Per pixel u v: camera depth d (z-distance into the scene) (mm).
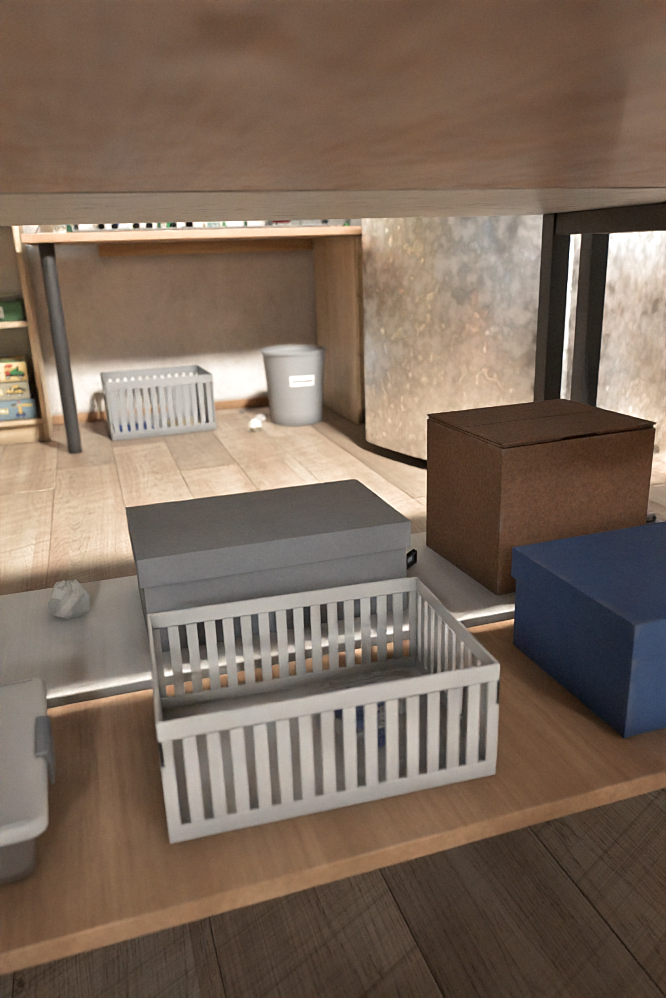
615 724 714
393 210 1145
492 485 972
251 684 787
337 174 578
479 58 236
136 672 845
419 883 827
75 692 811
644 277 2156
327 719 601
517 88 283
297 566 909
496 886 820
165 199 773
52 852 592
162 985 721
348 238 2846
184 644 892
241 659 865
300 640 786
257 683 788
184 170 517
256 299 3304
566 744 700
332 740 608
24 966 515
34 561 1749
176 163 476
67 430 2680
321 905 803
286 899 812
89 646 906
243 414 3274
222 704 775
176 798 586
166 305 3195
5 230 2907
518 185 744
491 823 612
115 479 2375
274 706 584
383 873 842
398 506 2039
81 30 193
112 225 2551
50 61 222
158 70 237
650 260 2156
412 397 2325
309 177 594
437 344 2195
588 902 796
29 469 2521
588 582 749
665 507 1963
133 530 933
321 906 802
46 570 1696
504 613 958
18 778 587
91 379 3187
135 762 695
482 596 1001
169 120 325
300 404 2991
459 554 1081
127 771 683
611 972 719
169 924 542
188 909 543
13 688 711
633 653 672
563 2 184
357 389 2964
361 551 925
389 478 2291
